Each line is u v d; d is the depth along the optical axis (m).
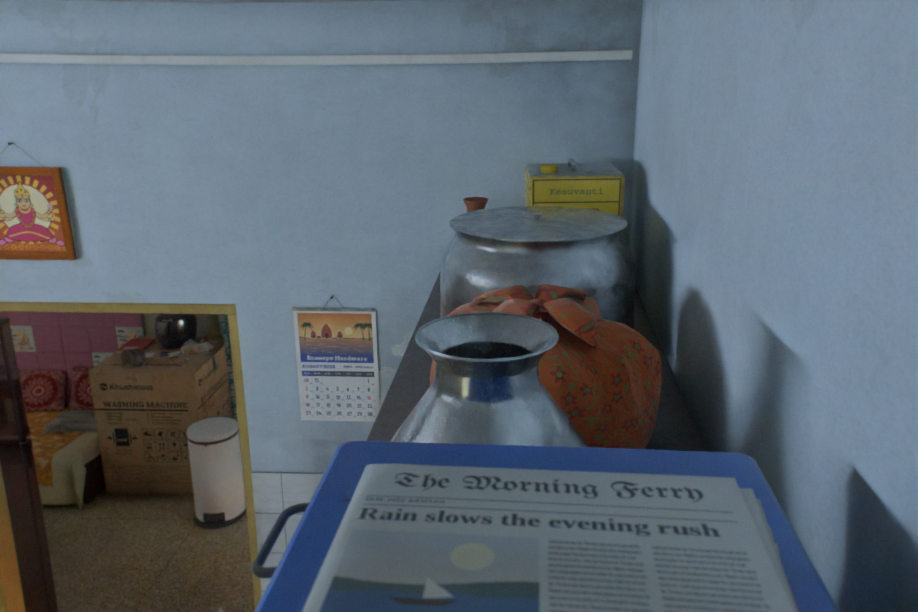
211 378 5.538
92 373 5.309
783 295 0.919
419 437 0.915
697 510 0.551
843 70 0.762
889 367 0.655
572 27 2.213
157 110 2.383
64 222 2.485
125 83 2.368
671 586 0.476
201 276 2.523
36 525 3.872
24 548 3.790
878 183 0.680
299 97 2.334
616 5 2.188
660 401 1.473
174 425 5.368
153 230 2.492
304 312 2.523
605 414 1.170
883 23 0.683
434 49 2.262
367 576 0.488
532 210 1.847
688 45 1.515
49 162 2.458
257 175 2.412
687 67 1.518
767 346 0.978
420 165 2.360
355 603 0.465
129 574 4.707
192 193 2.447
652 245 1.908
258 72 2.324
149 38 2.325
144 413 5.361
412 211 2.402
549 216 1.770
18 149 2.455
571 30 2.216
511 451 0.742
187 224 2.477
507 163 2.336
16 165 2.470
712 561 0.498
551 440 0.903
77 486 5.325
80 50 2.353
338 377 2.578
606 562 0.497
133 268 2.535
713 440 1.259
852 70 0.741
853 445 0.725
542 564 0.496
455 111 2.306
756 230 1.031
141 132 2.406
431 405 0.924
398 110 2.319
